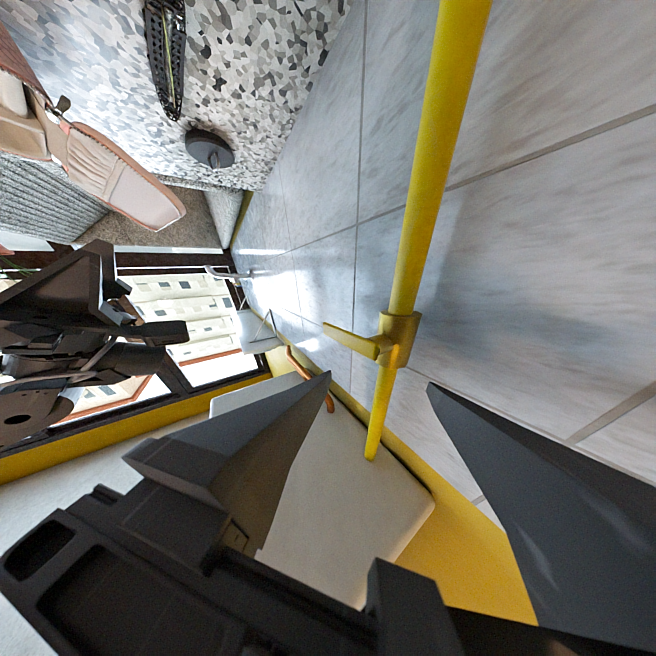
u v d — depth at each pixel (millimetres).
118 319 152
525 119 56
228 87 121
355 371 209
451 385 109
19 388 163
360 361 192
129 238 719
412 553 264
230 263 992
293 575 126
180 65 105
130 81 115
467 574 170
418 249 74
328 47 102
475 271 80
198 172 216
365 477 184
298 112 142
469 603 183
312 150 145
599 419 64
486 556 142
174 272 904
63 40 94
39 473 961
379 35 81
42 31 90
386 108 89
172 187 716
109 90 119
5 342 103
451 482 137
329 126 122
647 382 54
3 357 155
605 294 55
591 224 53
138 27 91
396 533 144
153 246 769
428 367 119
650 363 52
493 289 77
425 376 124
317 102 124
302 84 121
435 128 55
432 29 67
